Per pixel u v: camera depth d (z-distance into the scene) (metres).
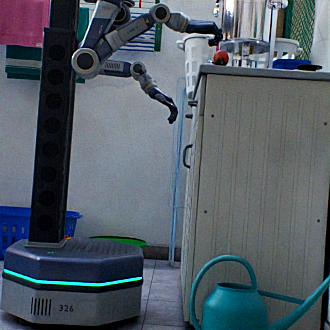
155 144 3.153
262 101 1.757
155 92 2.030
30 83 3.179
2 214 2.742
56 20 1.829
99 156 3.163
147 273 2.704
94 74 1.687
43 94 1.813
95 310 1.655
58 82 1.815
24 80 3.180
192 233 1.762
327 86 1.751
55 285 1.645
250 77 1.758
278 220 1.751
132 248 1.936
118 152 3.159
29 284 1.663
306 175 1.750
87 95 3.168
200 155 1.763
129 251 1.862
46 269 1.646
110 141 3.161
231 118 1.759
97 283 1.656
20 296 1.698
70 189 3.167
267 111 1.756
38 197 1.811
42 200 1.812
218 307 1.576
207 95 1.762
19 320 1.738
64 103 1.818
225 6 1.914
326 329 1.720
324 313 1.786
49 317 1.646
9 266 1.755
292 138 1.753
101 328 1.745
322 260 1.747
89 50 1.649
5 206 3.126
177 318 1.926
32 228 1.810
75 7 1.851
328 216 1.820
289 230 1.751
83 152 3.166
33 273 1.659
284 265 1.751
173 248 2.927
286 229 1.751
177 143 3.050
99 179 3.162
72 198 3.166
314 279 1.747
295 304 1.749
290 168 1.752
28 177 3.175
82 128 3.167
